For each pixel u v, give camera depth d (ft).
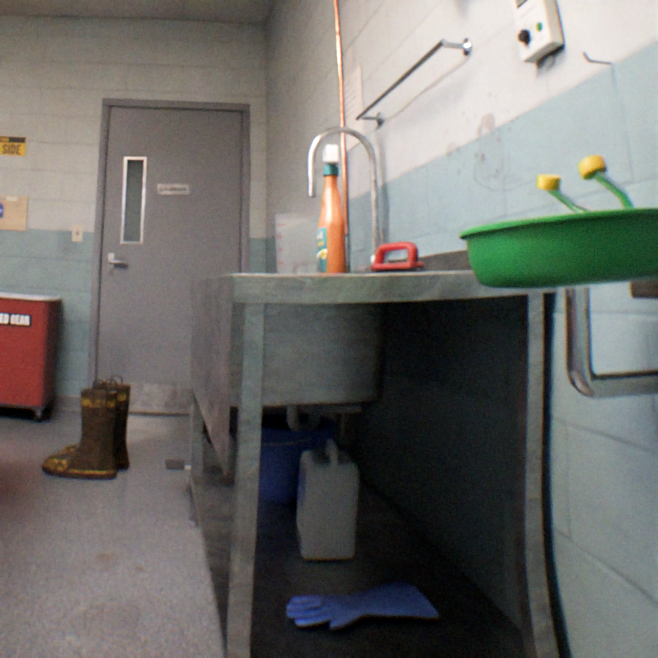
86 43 14.554
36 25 14.651
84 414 7.875
